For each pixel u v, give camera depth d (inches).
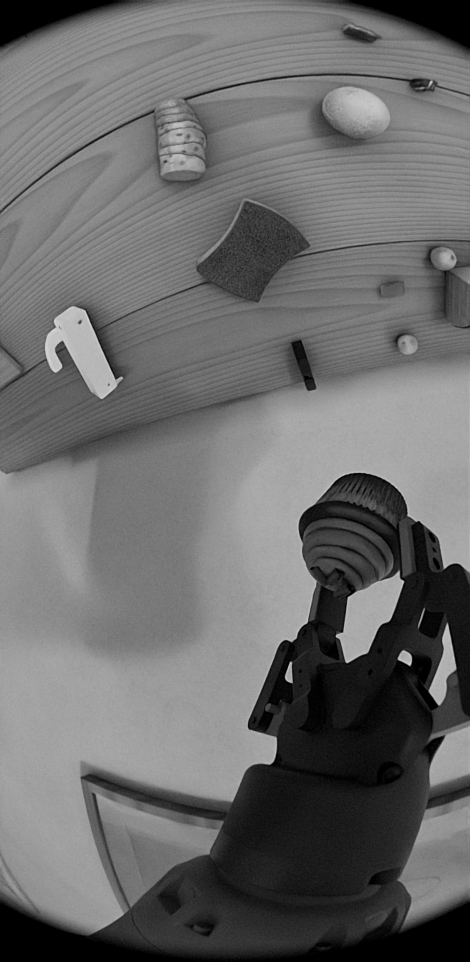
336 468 13.92
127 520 16.62
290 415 16.14
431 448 12.62
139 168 6.06
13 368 12.53
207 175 6.62
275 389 17.32
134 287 10.44
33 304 10.10
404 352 12.55
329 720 3.62
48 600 16.01
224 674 11.28
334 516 5.98
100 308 11.07
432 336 12.56
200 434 17.63
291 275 10.37
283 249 8.49
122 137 4.83
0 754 11.21
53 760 10.61
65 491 19.68
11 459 20.75
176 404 17.10
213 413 18.04
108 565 15.69
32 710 12.64
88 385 13.74
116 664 12.86
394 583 10.78
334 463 14.07
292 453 15.07
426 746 2.30
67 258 8.66
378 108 2.95
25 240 7.39
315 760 3.13
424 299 10.70
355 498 5.88
